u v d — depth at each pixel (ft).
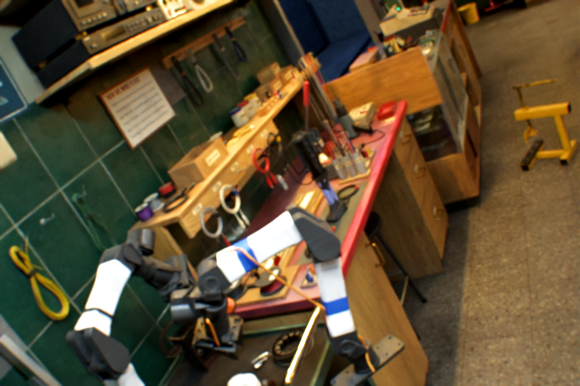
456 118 11.264
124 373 3.502
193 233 5.141
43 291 4.401
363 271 5.835
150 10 5.331
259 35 9.187
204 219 5.342
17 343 4.047
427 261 8.845
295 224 3.400
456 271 8.706
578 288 6.876
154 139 6.187
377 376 5.463
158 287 4.330
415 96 9.317
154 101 6.319
